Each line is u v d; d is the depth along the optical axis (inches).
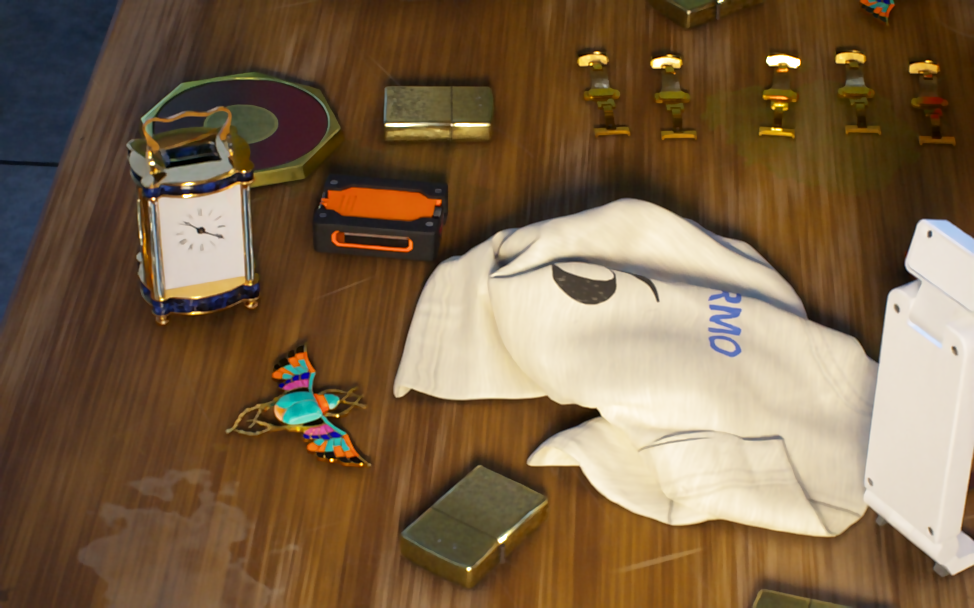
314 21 54.87
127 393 44.24
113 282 46.92
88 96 52.21
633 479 42.41
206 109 51.26
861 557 41.09
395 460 42.88
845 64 53.59
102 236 48.12
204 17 54.93
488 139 50.89
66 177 49.74
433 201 48.17
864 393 44.19
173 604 39.92
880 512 41.04
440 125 50.67
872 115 52.13
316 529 41.42
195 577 40.43
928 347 38.38
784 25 55.08
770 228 48.72
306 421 43.34
